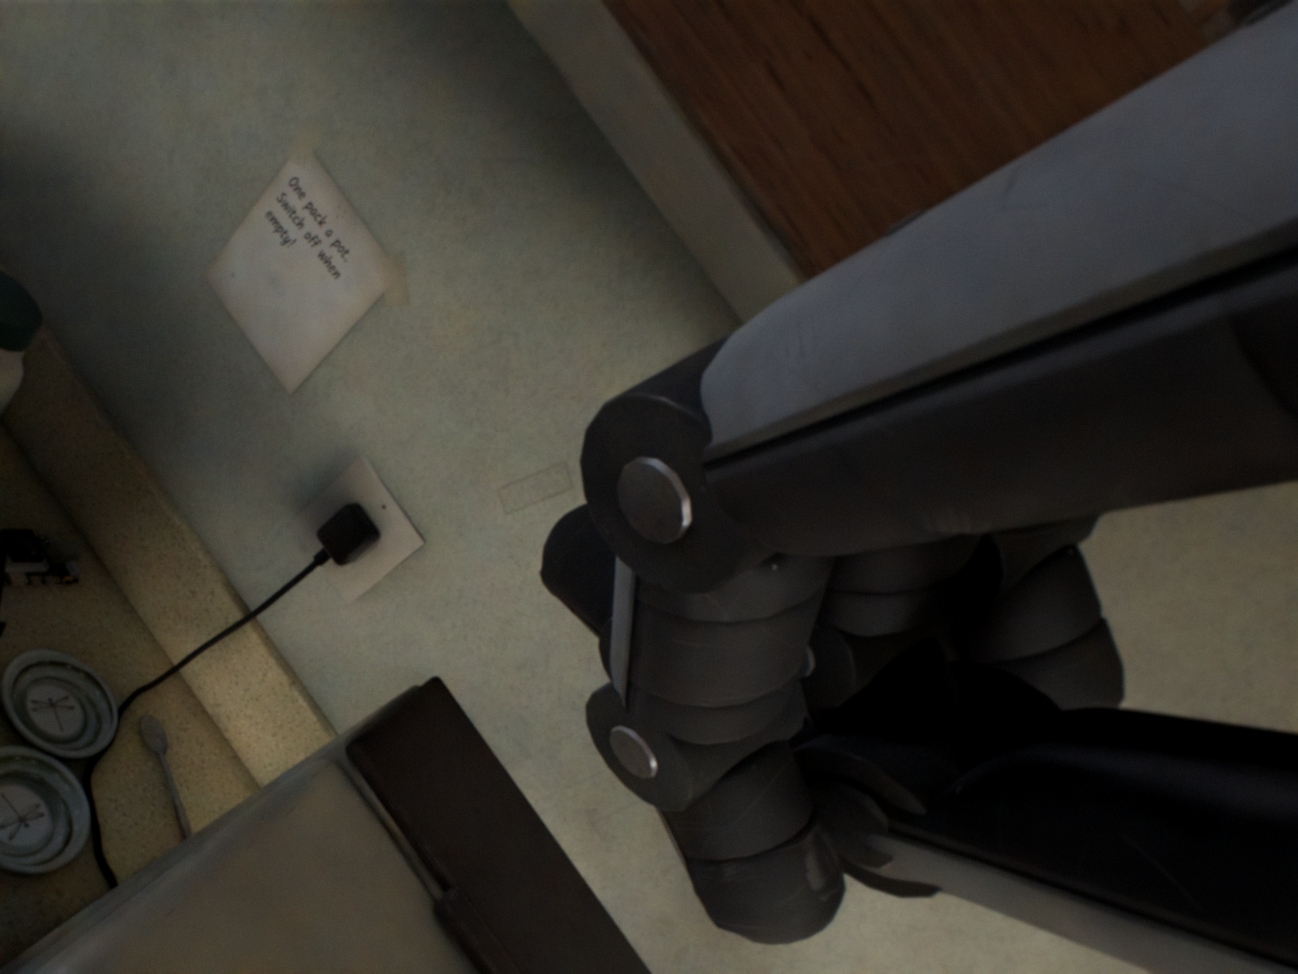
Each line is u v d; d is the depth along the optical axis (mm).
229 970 195
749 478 51
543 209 491
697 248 404
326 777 264
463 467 566
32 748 551
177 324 641
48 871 512
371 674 657
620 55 224
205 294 620
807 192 189
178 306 635
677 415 55
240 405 636
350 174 539
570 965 295
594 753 586
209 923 198
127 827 602
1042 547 87
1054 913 72
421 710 316
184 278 625
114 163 622
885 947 531
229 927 202
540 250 499
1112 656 90
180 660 728
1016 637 91
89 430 694
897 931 524
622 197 469
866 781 86
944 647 99
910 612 78
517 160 489
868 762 84
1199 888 61
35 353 696
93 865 564
